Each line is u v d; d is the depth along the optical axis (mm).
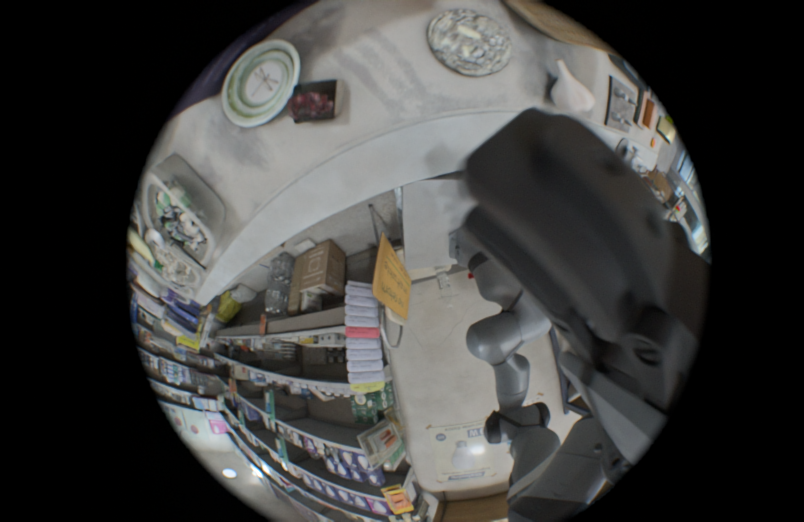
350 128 132
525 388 341
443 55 66
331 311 980
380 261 733
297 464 459
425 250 599
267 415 668
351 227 1305
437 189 379
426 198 399
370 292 938
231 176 108
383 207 1199
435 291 1257
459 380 936
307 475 389
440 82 100
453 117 135
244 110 50
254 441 515
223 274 253
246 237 200
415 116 134
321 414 969
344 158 157
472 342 367
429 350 1077
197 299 303
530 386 779
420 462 671
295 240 1256
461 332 1079
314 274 1211
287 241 1235
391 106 120
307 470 433
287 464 424
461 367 974
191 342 381
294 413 842
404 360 1083
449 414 837
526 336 339
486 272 434
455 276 1269
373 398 820
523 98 106
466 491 432
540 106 110
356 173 179
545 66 54
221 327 1759
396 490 318
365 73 81
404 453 699
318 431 706
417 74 90
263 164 124
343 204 215
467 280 1231
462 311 1141
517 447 178
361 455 519
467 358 991
